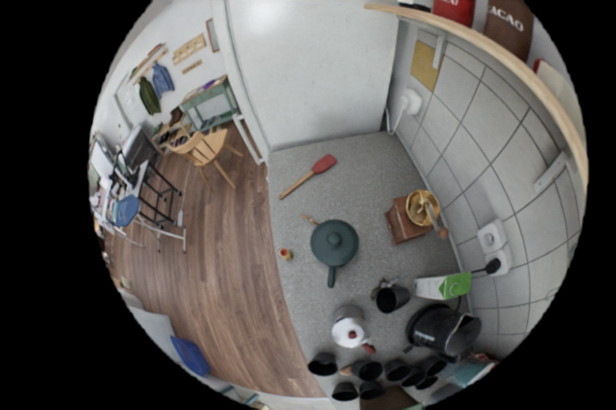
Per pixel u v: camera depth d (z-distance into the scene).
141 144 1.314
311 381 0.503
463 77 0.312
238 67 0.417
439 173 0.537
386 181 0.641
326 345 0.308
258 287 1.089
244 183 1.668
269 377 0.457
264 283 1.118
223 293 0.990
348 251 0.330
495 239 0.257
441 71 0.385
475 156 0.354
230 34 0.310
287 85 0.537
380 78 0.600
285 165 0.685
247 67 0.427
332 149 0.730
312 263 0.476
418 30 0.386
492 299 0.224
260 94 0.529
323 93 0.606
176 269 0.985
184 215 1.392
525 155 0.182
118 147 0.943
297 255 0.489
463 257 0.418
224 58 0.364
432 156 0.561
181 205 1.461
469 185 0.394
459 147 0.413
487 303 0.238
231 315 0.869
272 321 0.914
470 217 0.395
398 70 0.623
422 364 0.196
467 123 0.357
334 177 0.653
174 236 1.107
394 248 0.499
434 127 0.511
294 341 0.813
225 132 1.484
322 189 0.624
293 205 0.588
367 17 0.378
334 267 0.352
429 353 0.236
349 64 0.527
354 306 0.394
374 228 0.541
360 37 0.442
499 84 0.205
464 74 0.304
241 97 0.509
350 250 0.331
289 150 0.729
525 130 0.170
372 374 0.193
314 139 0.795
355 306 0.394
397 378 0.157
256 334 0.800
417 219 0.433
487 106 0.268
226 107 2.128
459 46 0.276
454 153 0.441
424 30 0.364
